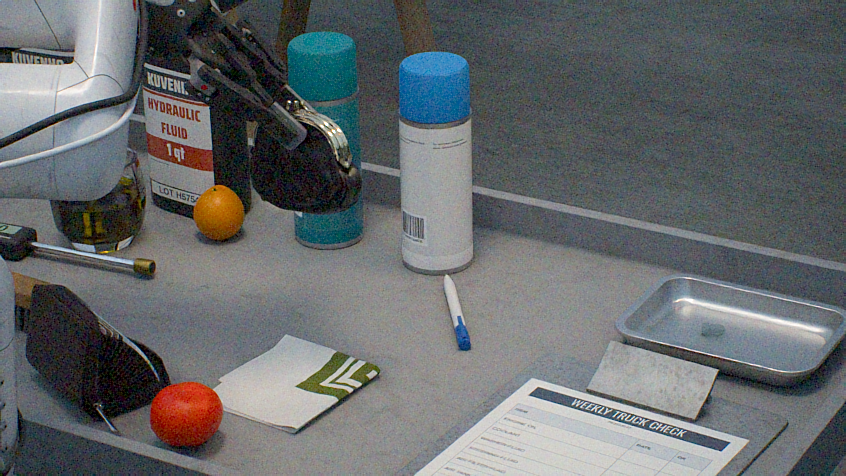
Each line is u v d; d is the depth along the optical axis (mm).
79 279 2036
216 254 2078
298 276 2032
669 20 4998
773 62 4741
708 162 4256
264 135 1793
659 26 4963
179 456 1665
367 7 5122
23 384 1855
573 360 1866
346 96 2026
